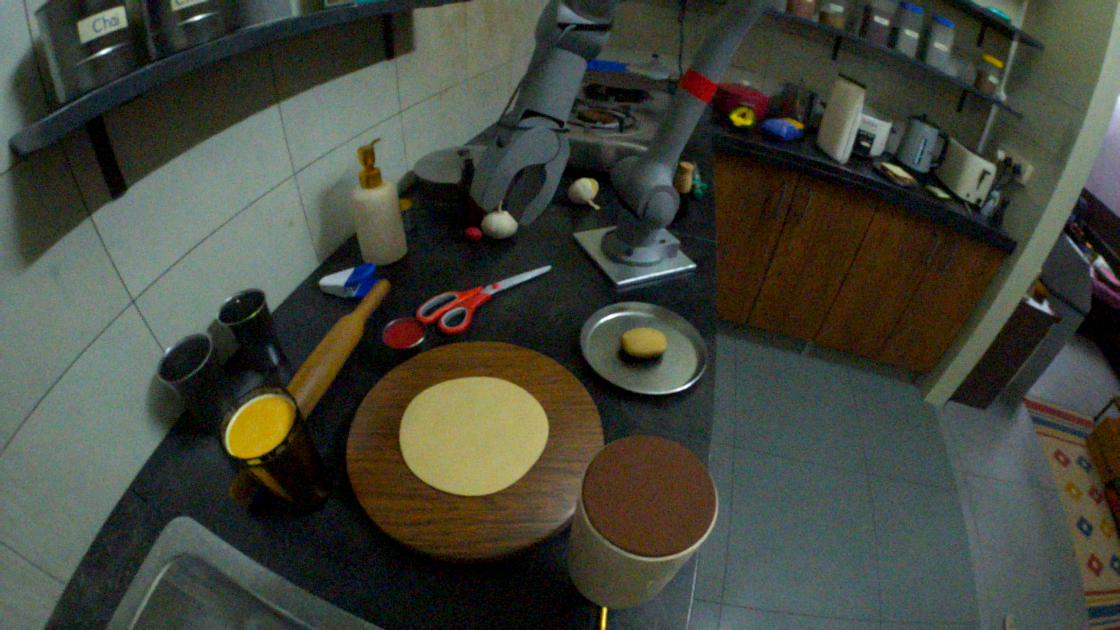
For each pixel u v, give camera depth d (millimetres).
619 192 649
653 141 586
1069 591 871
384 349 544
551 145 486
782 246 1472
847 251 1393
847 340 1634
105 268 310
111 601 271
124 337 351
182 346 403
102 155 267
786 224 1412
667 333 583
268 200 528
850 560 1142
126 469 366
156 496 366
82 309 291
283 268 595
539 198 520
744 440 1475
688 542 206
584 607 343
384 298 614
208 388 392
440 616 330
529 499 376
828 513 1265
